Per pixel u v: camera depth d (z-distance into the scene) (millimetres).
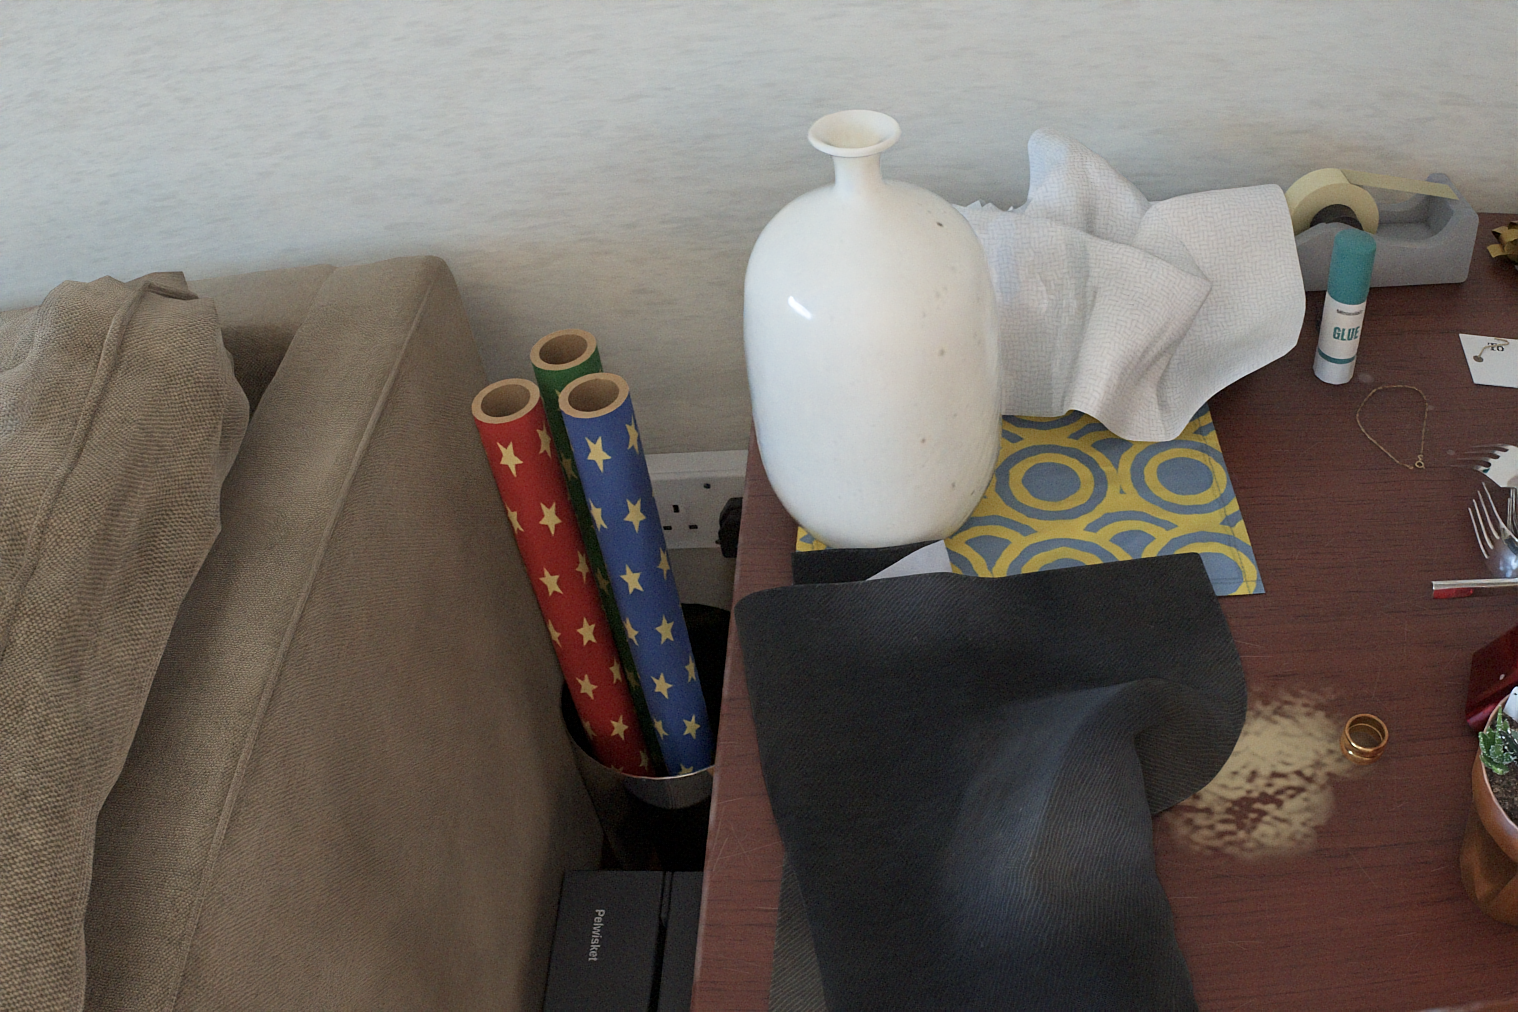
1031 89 859
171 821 569
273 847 608
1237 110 855
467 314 1018
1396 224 822
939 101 870
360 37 848
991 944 500
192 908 538
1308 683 594
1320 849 531
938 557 657
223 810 577
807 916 528
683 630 967
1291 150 873
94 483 603
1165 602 638
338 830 682
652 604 926
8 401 637
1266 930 507
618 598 929
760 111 883
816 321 575
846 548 668
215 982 537
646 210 944
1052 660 621
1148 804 557
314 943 640
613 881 1010
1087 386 667
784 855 562
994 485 711
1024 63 845
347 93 880
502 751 965
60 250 979
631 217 949
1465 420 710
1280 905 515
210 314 713
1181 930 514
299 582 681
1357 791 548
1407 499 671
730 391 1061
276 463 749
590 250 971
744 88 871
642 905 992
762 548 698
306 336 841
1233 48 822
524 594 1040
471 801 888
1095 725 534
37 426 619
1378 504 671
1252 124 862
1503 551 614
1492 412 712
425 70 867
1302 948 499
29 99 873
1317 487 685
